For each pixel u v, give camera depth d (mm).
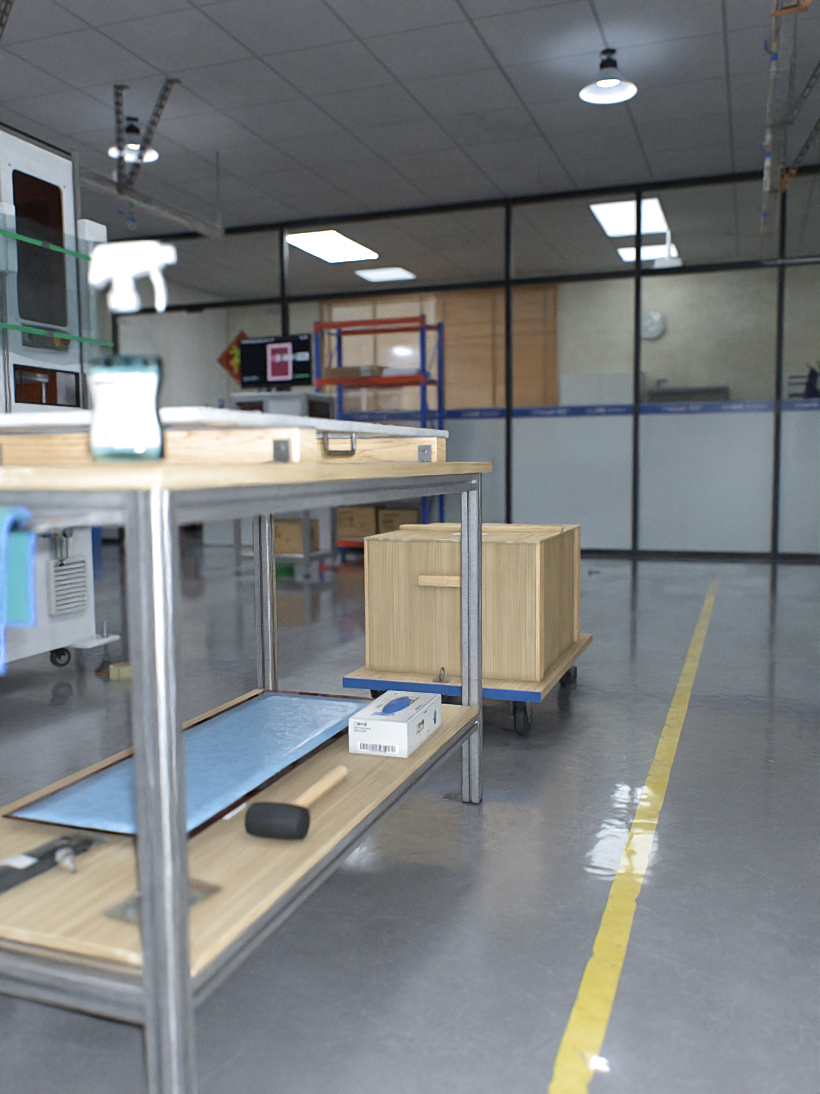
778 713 2940
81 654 3962
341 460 1940
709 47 5085
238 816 1501
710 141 6589
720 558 7550
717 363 10528
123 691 3307
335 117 6062
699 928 1597
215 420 1179
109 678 3511
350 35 4901
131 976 1066
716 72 5415
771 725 2808
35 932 1134
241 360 6882
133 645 996
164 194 7753
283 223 8655
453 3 4570
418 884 1773
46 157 3277
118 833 1386
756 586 5872
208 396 12210
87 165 6984
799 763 2456
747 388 10444
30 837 1424
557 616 2992
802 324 10197
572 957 1508
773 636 4214
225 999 1399
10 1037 1311
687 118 6141
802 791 2249
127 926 1146
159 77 5409
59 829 1454
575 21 4769
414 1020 1342
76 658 3881
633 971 1464
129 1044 1292
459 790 2278
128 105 5826
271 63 5235
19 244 3101
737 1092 1182
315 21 4742
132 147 6147
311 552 6850
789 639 4141
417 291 8278
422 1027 1325
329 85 5548
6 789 2316
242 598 5565
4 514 943
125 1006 1045
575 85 5583
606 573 6622
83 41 4941
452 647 2775
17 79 5418
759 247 9907
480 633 2169
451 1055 1262
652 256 10250
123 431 1042
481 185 7586
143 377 1042
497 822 2074
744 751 2561
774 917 1633
